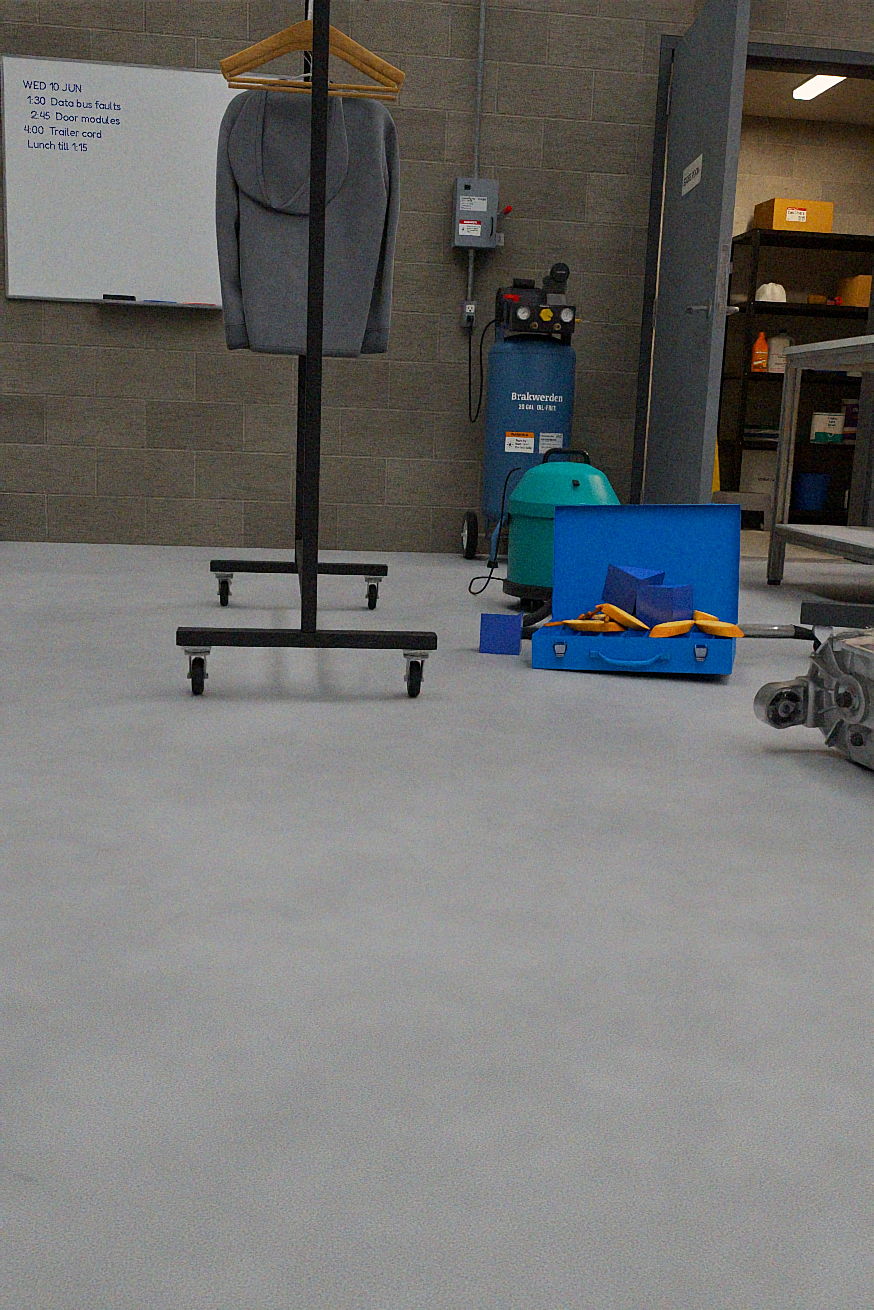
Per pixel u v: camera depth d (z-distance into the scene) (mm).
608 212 5248
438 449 5341
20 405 5087
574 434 5405
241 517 5287
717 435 8327
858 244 7912
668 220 5151
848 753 2162
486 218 5075
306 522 2430
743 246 8137
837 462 8495
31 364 5063
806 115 7933
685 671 2820
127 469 5189
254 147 3273
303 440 3575
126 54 4894
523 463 4896
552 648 2892
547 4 5062
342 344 3386
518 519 3748
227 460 5235
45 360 5067
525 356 4823
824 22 5217
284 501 5298
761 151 8038
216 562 3603
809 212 7754
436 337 5252
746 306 7785
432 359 5267
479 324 5265
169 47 4909
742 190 8068
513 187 5179
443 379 5289
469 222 5069
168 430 5181
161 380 5140
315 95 2286
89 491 5186
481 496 5403
